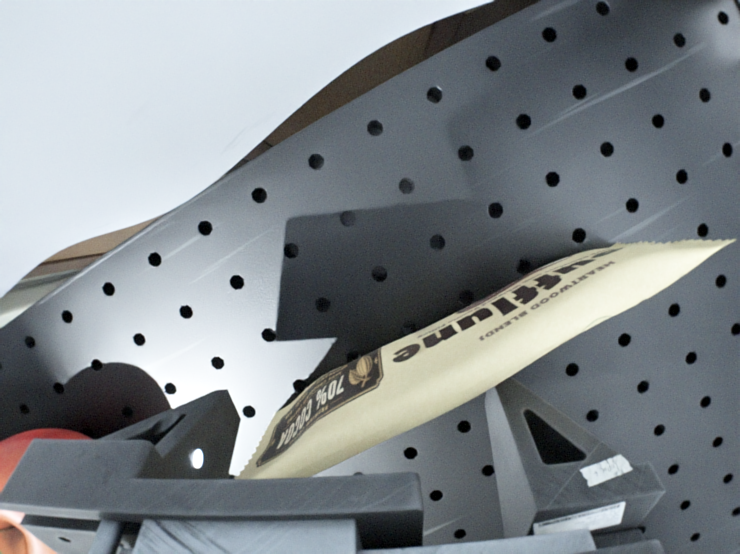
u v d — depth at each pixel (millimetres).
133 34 63
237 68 97
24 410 177
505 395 115
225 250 161
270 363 168
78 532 74
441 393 105
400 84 151
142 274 163
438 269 161
